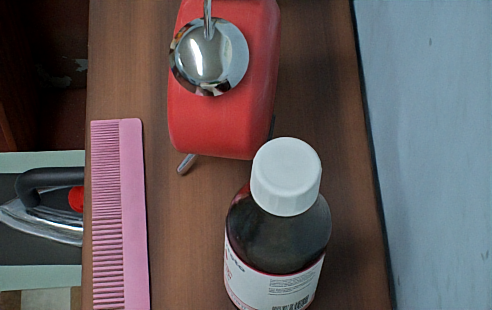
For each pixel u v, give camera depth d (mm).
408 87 517
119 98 621
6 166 1355
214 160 600
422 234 496
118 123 608
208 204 584
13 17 1970
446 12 437
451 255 442
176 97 513
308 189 435
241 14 515
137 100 621
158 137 607
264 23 515
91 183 589
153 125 611
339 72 638
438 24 451
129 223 572
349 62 642
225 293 555
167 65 635
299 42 649
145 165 596
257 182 437
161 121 613
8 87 1888
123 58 637
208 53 488
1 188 1332
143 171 591
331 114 621
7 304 1239
